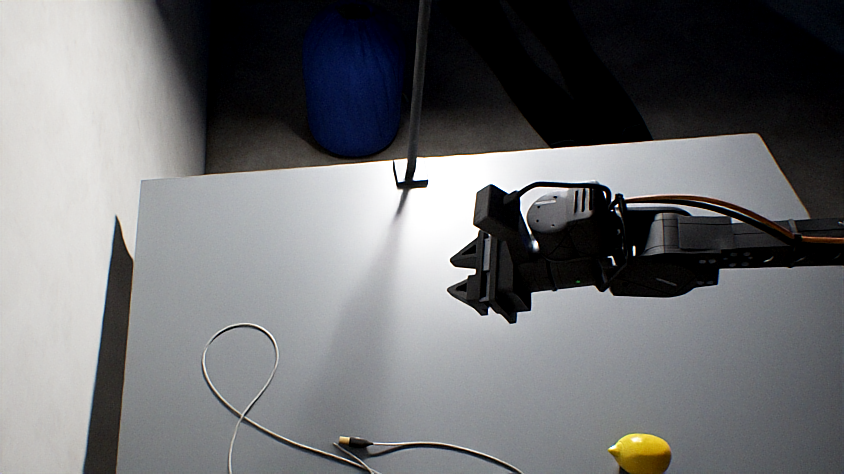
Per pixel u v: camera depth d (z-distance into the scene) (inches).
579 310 45.20
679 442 40.15
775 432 40.64
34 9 38.86
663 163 53.01
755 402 41.72
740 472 39.21
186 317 44.22
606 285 27.21
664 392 41.96
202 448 39.30
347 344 43.36
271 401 41.04
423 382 41.98
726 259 26.37
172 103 76.07
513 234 26.72
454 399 41.38
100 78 50.25
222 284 45.73
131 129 57.80
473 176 51.79
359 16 87.77
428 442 39.67
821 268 47.61
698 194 51.27
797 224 25.56
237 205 49.65
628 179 51.97
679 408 41.38
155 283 45.65
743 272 47.26
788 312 45.48
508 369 42.61
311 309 44.77
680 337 44.20
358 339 43.58
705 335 44.33
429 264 47.05
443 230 48.77
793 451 40.00
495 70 107.93
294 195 50.32
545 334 44.10
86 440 41.59
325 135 93.45
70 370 39.92
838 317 45.34
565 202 26.94
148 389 41.30
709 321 44.94
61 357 38.73
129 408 40.59
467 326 44.31
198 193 50.22
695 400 41.70
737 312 45.39
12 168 34.38
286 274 46.30
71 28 44.82
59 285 39.29
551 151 53.48
